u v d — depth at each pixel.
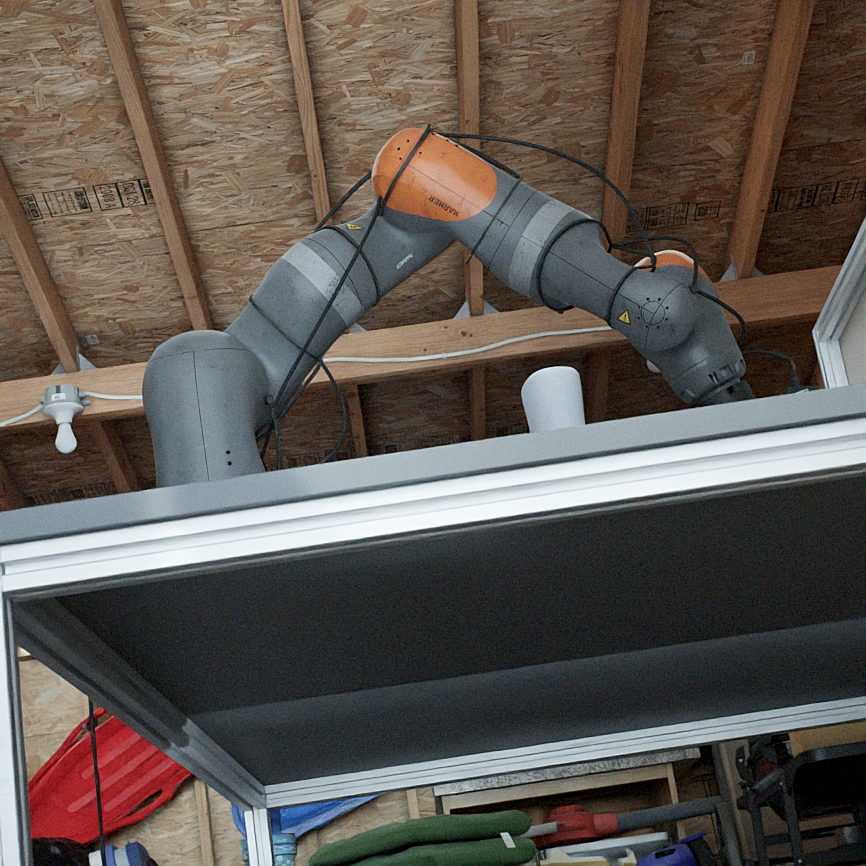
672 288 2.249
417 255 2.470
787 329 5.875
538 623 2.212
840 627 2.555
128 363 5.483
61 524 1.539
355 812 6.896
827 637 2.620
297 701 2.493
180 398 2.299
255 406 2.356
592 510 1.561
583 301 2.305
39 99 4.320
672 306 2.246
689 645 2.517
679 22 4.397
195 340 2.344
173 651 2.061
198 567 1.547
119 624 1.893
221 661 2.154
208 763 2.643
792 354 6.037
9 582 1.535
